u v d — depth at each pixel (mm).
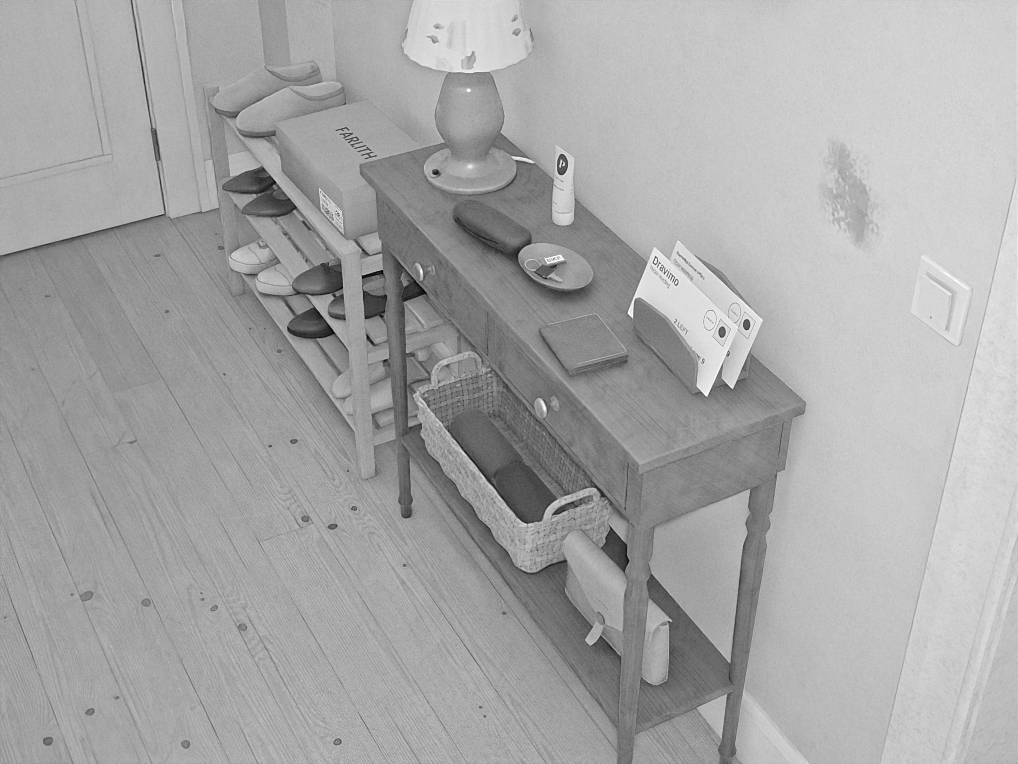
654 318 2092
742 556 2235
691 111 2120
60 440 3226
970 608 1857
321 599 2845
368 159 2885
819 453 2081
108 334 3541
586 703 2641
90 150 3762
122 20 3620
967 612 1865
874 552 2031
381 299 3023
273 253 3524
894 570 2001
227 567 2915
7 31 3500
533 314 2202
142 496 3081
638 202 2331
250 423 3272
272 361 3454
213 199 3986
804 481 2136
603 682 2395
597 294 2243
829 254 1926
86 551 2952
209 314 3606
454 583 2879
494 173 2506
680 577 2579
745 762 2521
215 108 3266
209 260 3799
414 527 3005
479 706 2636
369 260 2826
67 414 3298
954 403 1789
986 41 1572
